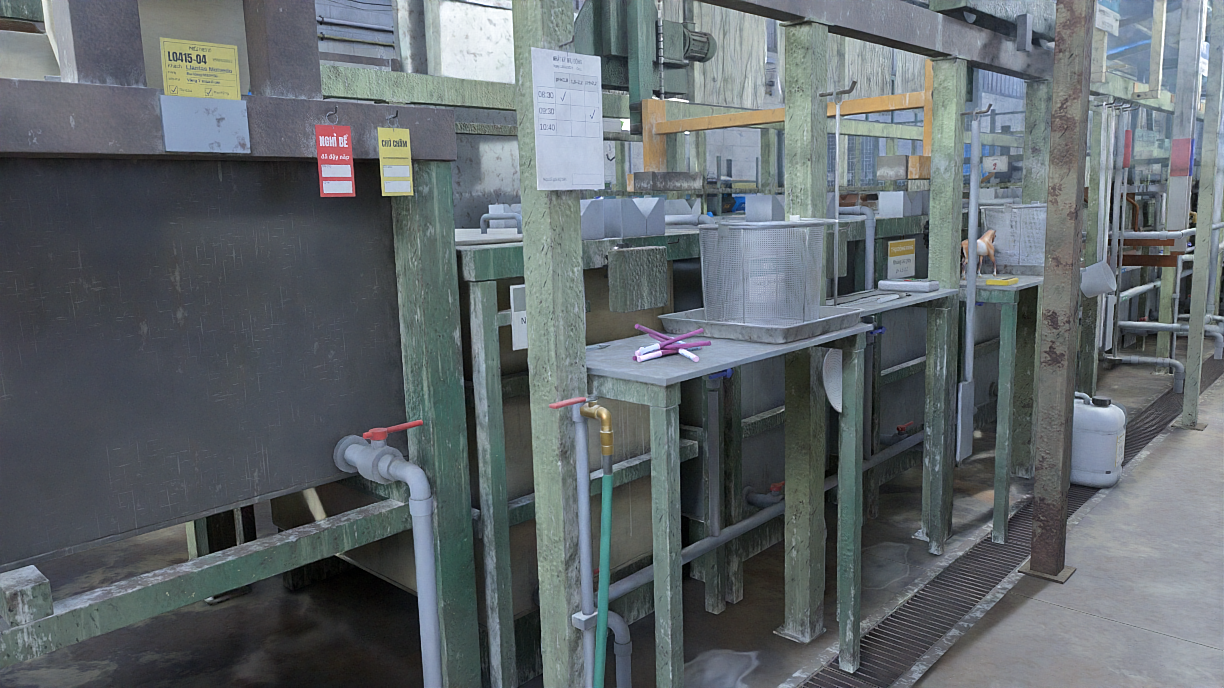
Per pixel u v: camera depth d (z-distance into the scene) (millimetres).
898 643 2092
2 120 1049
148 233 1274
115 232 1242
